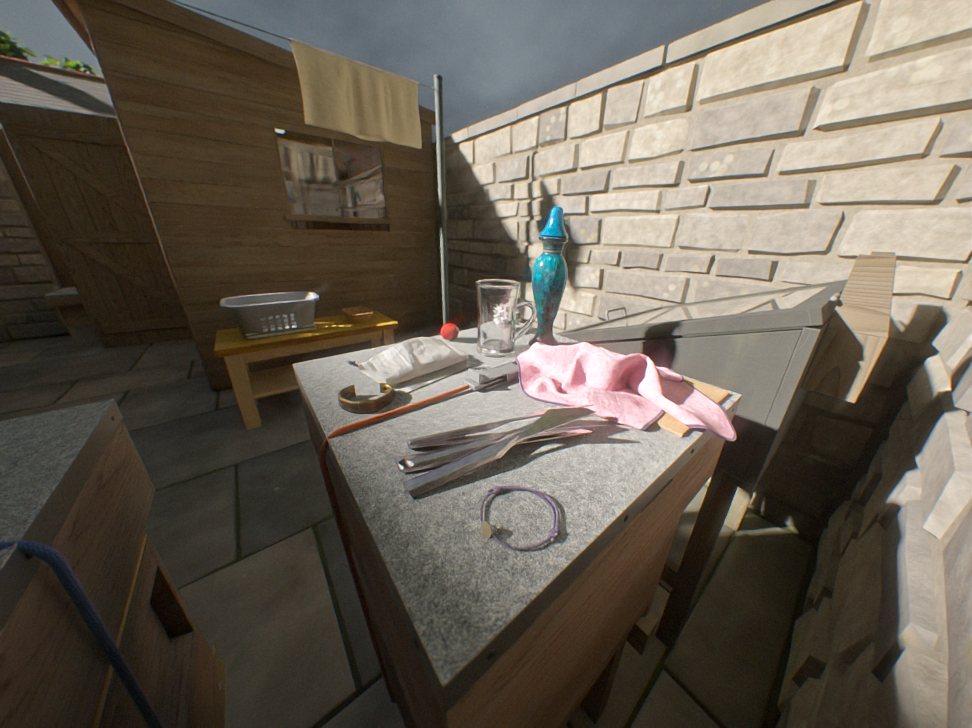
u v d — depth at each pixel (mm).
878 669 401
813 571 1098
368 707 736
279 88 1886
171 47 1590
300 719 715
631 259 1484
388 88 1505
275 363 2305
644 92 1310
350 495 276
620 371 410
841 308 511
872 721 356
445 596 189
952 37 756
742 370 558
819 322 469
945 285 834
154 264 2781
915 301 885
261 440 1658
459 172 2408
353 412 375
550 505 254
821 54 912
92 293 2636
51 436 322
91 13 1421
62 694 218
